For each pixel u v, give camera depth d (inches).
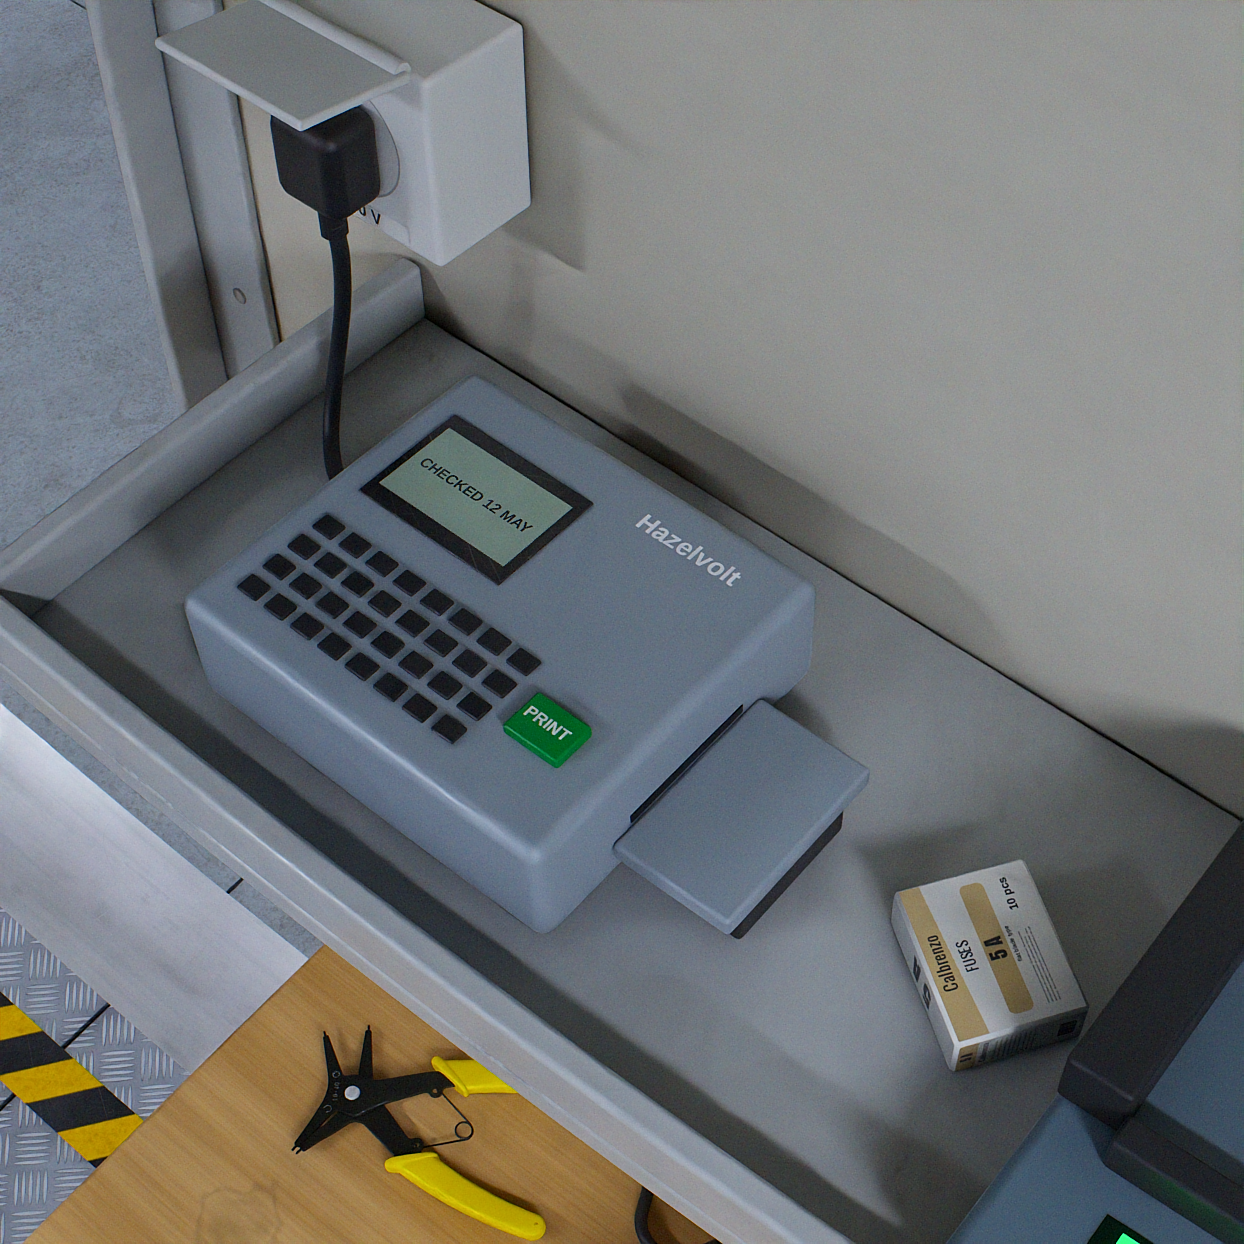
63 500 91.36
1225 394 23.45
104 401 95.73
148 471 27.64
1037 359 24.82
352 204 26.06
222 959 78.07
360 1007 40.85
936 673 29.19
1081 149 22.19
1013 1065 25.44
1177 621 26.60
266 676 24.61
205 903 79.56
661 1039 24.78
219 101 31.07
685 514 27.15
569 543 26.48
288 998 40.64
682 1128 22.84
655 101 25.57
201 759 24.71
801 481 29.25
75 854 79.62
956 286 24.76
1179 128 21.24
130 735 24.71
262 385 29.03
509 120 26.71
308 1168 38.41
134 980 76.68
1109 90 21.42
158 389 96.85
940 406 26.43
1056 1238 22.40
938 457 27.14
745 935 25.93
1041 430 25.64
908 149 23.66
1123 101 21.41
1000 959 25.47
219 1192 37.69
